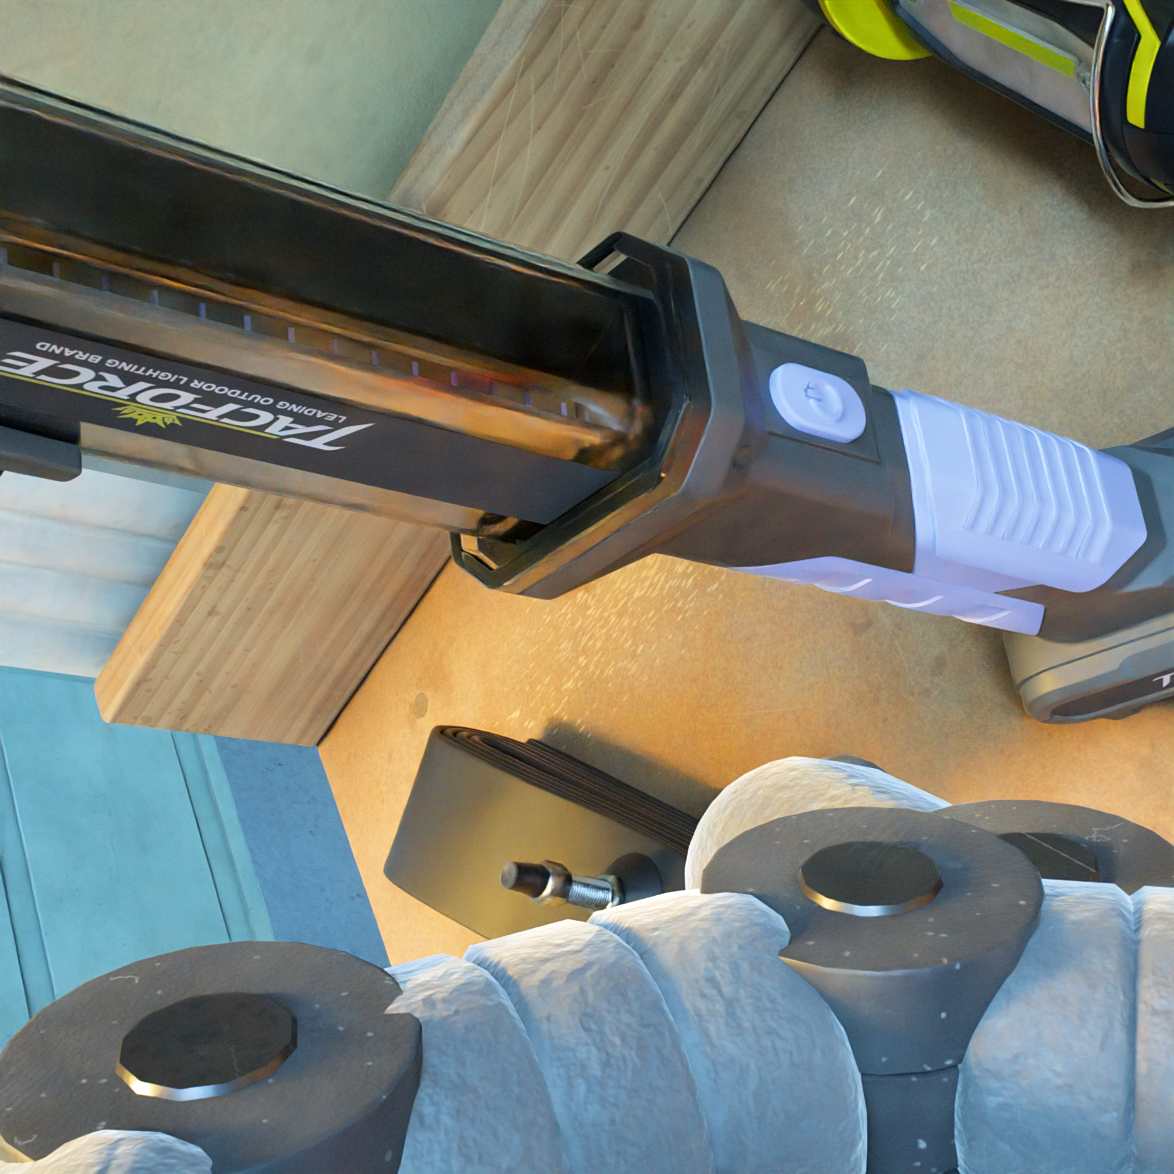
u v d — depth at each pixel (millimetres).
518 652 626
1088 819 156
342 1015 108
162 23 538
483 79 534
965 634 481
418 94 583
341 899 2115
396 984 111
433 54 574
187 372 260
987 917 116
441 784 563
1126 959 114
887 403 340
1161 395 446
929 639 490
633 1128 106
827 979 112
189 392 265
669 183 577
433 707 659
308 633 666
